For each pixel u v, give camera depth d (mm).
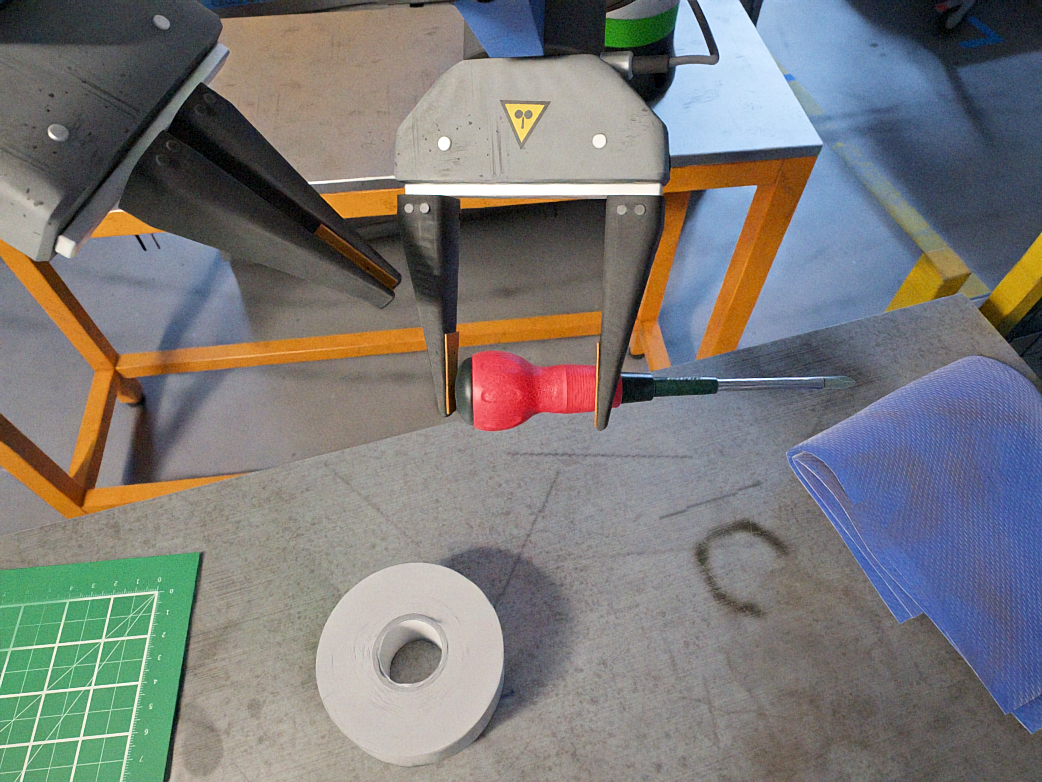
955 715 384
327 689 354
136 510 451
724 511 452
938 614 407
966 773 368
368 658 363
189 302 1689
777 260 1774
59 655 398
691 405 498
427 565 391
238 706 385
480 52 285
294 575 427
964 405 460
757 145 774
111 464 1441
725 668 397
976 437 453
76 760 368
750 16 1583
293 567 430
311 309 1678
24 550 436
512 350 1610
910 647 404
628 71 290
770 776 367
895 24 2410
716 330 1046
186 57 259
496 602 418
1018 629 404
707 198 1905
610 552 436
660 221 290
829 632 409
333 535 442
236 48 880
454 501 455
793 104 817
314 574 427
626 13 735
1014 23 2416
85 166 221
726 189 1926
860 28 2395
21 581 422
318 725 380
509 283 1727
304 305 1685
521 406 323
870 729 380
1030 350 769
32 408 1517
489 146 297
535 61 287
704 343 1103
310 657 400
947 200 1903
